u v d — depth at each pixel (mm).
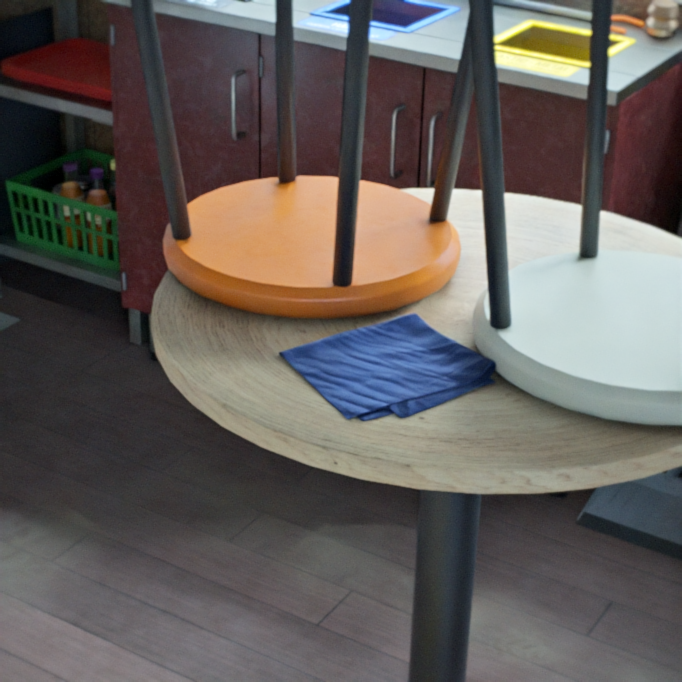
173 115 3222
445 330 1498
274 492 3116
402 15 3315
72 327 3768
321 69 2966
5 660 2614
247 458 3233
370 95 2928
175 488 3120
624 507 3092
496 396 1380
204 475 3167
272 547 2940
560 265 1552
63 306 3873
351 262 1479
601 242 1709
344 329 1495
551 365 1353
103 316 3828
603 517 3056
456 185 2902
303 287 1488
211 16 3031
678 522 3047
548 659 2656
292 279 1503
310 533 2986
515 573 2884
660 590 2847
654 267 1553
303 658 2641
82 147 4039
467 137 2846
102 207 3704
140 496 3089
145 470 3179
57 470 3170
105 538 2952
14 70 3596
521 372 1367
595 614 2775
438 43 2849
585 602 2807
